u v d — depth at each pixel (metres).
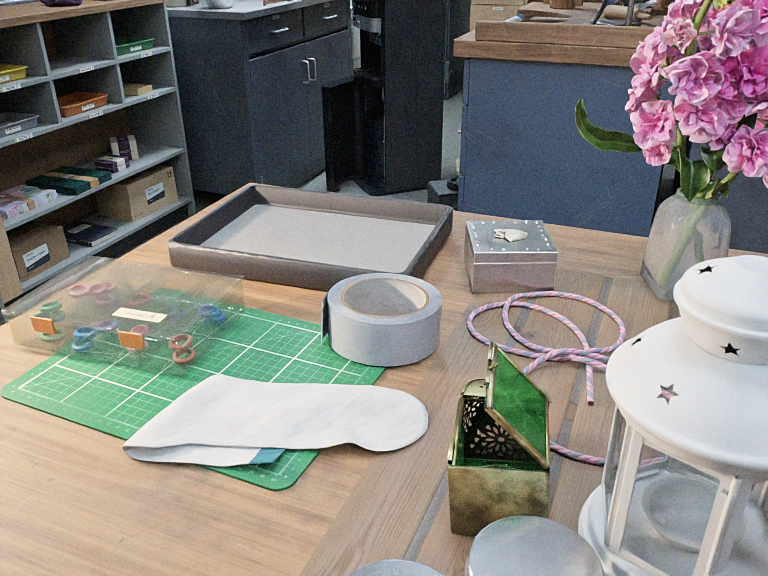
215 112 3.123
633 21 2.123
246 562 0.454
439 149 3.526
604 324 0.710
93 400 0.605
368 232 0.911
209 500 0.503
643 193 1.879
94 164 2.946
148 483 0.519
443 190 2.713
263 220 0.952
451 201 2.709
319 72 3.581
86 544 0.468
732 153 0.656
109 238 2.837
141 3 2.739
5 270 2.377
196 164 3.294
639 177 1.865
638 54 0.664
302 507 0.496
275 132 3.286
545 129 1.905
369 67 3.514
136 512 0.493
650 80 0.649
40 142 2.771
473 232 0.797
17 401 0.605
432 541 0.465
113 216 3.030
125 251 2.954
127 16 2.952
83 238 2.789
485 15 4.961
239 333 0.701
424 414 0.579
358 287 0.702
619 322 0.704
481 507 0.454
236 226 0.934
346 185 3.666
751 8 0.595
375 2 3.098
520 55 1.834
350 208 0.962
